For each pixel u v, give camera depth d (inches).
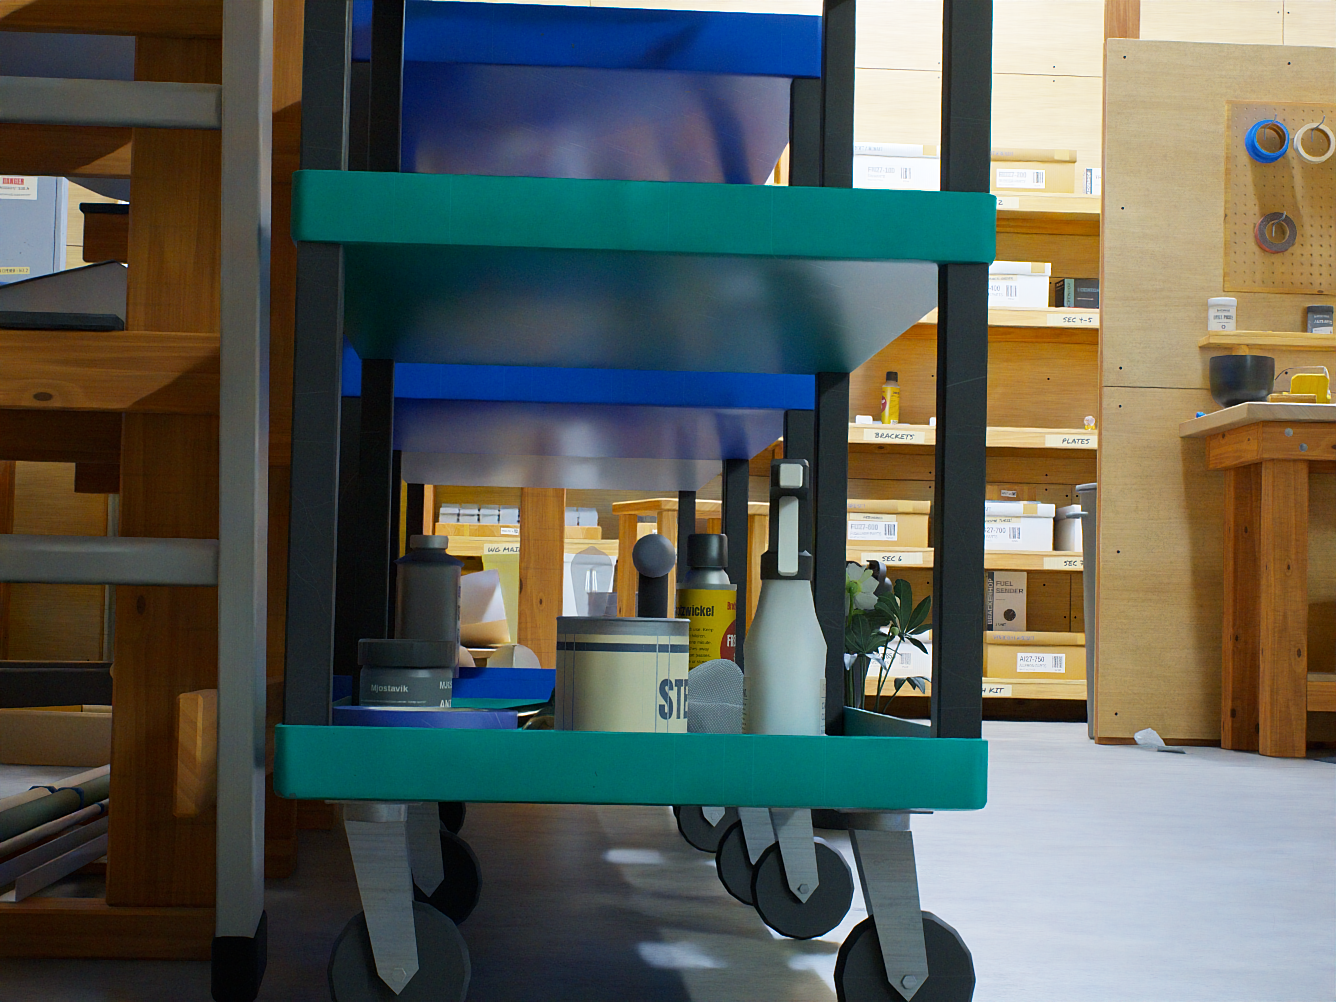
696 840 115.41
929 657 316.95
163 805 75.86
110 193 123.02
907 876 61.13
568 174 113.40
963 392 60.34
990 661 316.99
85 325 75.46
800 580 62.67
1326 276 253.68
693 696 68.98
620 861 110.56
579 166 111.39
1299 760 225.19
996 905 95.65
